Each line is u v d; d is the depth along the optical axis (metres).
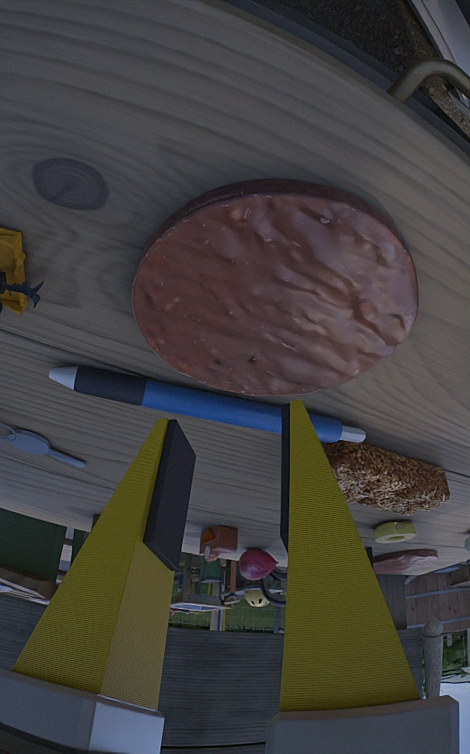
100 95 0.088
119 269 0.134
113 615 0.067
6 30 0.070
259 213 0.106
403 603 0.520
